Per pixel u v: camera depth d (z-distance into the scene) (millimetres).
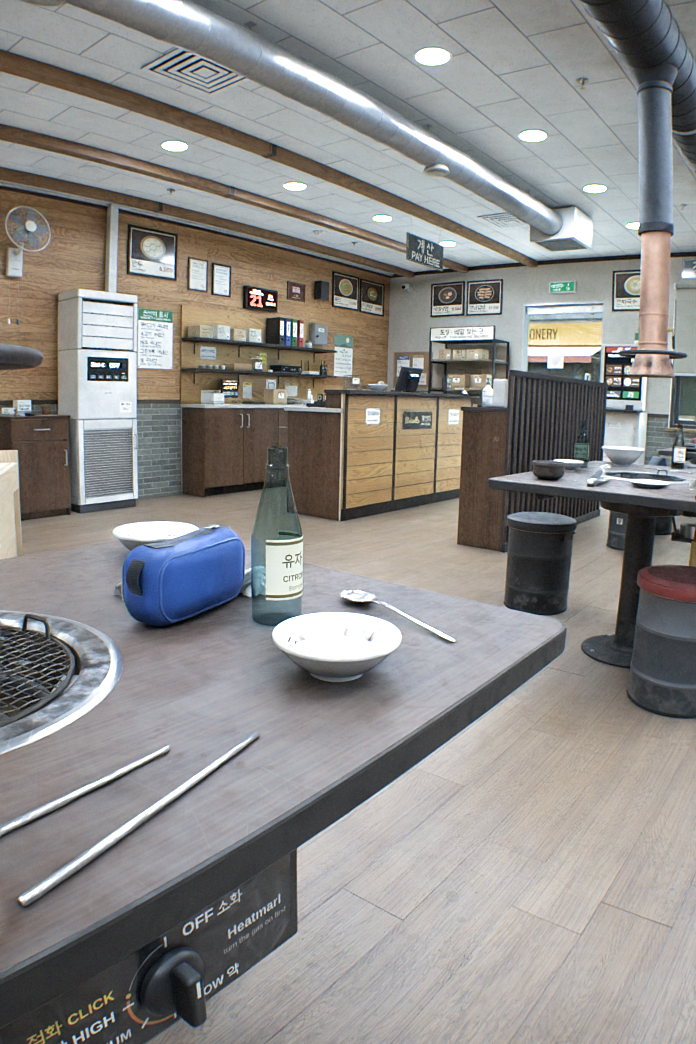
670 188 2311
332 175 4727
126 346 5561
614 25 1966
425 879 1308
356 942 1125
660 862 1328
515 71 3092
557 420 4913
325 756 482
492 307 8125
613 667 2463
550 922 1169
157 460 6413
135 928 315
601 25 2012
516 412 4329
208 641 709
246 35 2583
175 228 6231
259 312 7237
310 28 2751
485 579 3729
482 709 614
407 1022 942
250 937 399
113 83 3249
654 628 2061
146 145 4210
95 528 4834
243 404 6824
